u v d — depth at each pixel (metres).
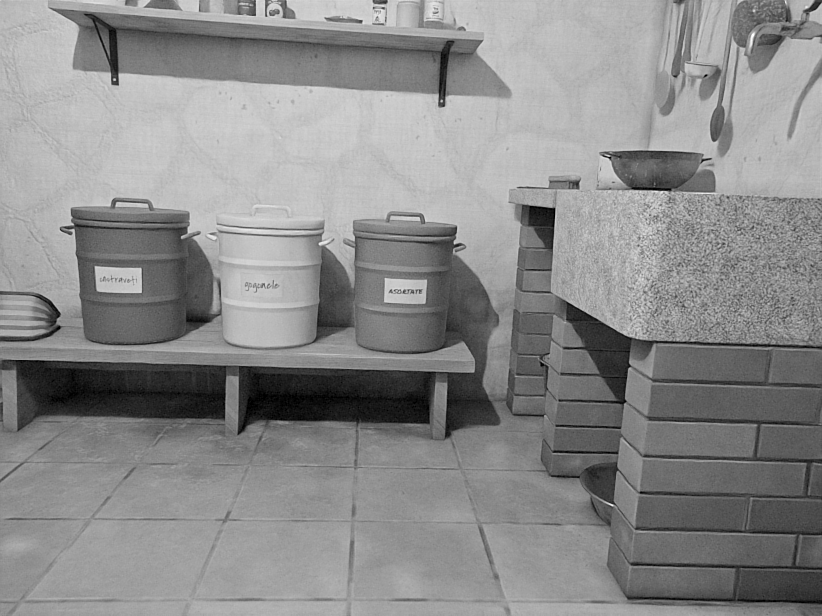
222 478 1.742
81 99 2.209
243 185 2.293
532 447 2.057
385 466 1.863
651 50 2.286
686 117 2.080
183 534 1.463
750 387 1.238
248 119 2.249
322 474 1.792
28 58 2.175
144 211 2.016
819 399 1.256
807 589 1.326
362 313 2.078
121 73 2.199
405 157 2.304
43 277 2.311
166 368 2.162
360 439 2.053
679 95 2.128
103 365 2.147
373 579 1.329
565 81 2.293
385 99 2.264
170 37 2.189
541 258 2.235
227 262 1.991
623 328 1.249
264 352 1.990
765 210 1.170
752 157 1.709
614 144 2.345
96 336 1.995
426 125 2.289
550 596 1.304
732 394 1.238
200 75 2.216
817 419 1.263
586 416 1.818
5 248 2.287
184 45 2.196
